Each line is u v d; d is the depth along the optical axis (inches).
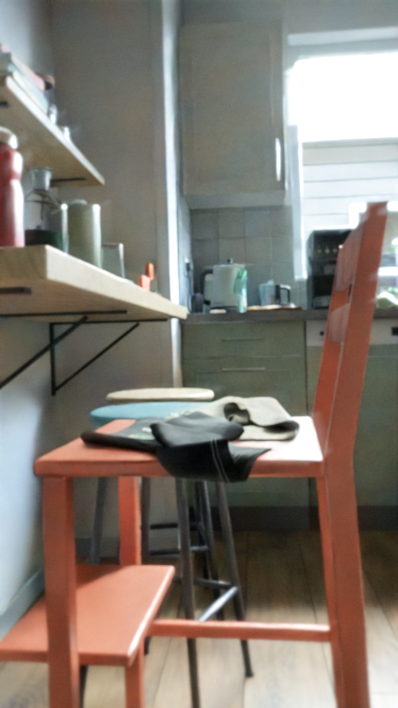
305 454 30.92
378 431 100.14
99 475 31.10
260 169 110.84
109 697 56.95
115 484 94.29
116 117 93.41
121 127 93.37
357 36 124.27
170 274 93.09
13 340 75.36
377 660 62.05
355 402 29.29
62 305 49.59
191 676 49.97
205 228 124.52
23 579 76.44
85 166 80.00
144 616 36.99
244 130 110.97
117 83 93.32
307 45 127.24
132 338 93.72
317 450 32.00
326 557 44.15
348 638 29.52
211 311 101.82
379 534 101.07
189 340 102.49
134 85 93.10
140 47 92.94
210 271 111.10
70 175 84.09
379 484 100.26
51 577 31.63
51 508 31.57
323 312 99.03
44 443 85.42
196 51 111.47
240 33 110.76
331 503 29.52
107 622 36.33
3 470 71.30
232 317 100.27
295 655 63.49
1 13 74.45
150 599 39.39
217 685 58.41
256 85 110.67
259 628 44.87
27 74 59.68
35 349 82.91
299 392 101.11
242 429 34.60
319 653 63.75
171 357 93.27
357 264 29.23
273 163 110.55
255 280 123.83
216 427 34.72
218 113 111.31
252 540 99.91
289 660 62.54
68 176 84.56
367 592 78.48
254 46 110.59
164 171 92.92
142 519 62.46
